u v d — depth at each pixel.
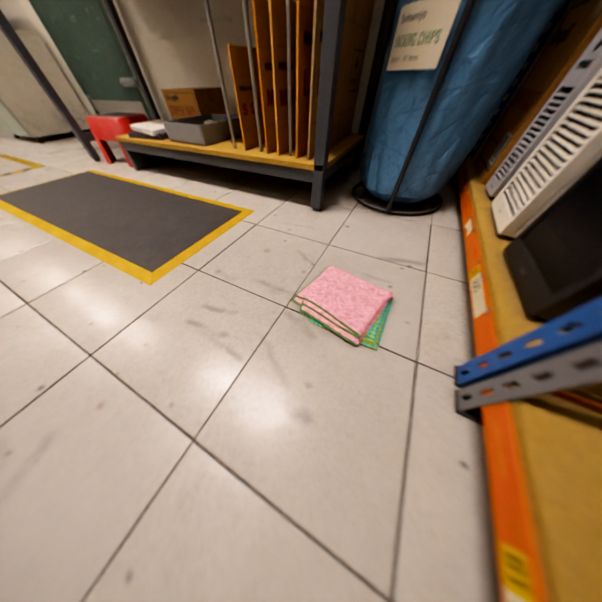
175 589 0.200
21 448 0.279
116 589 0.200
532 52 0.628
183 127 0.812
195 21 0.990
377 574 0.205
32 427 0.295
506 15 0.389
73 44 1.403
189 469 0.261
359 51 0.710
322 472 0.258
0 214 0.773
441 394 0.319
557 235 0.296
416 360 0.359
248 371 0.348
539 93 0.518
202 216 0.728
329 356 0.364
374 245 0.600
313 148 0.668
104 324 0.418
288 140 0.732
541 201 0.366
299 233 0.651
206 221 0.703
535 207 0.376
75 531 0.227
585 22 0.443
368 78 0.848
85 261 0.565
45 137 1.821
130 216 0.736
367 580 0.203
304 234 0.647
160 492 0.247
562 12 0.567
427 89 0.495
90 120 1.067
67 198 0.856
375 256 0.564
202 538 0.222
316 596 0.196
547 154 0.393
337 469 0.260
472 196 0.604
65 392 0.328
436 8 0.411
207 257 0.570
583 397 0.233
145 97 1.363
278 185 0.942
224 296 0.468
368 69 0.830
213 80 1.140
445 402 0.311
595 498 0.171
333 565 0.209
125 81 1.386
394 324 0.409
